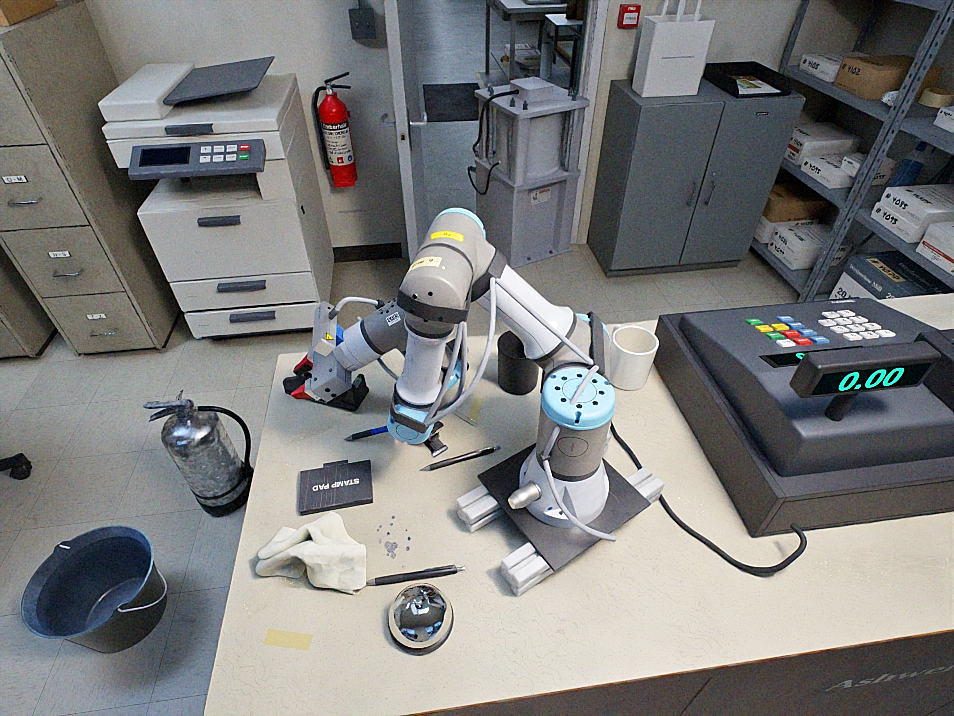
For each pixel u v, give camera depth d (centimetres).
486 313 276.7
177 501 194.2
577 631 69.1
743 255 297.9
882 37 261.9
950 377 71.3
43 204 201.9
